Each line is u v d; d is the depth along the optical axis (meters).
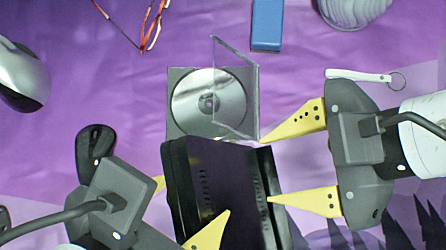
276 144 0.829
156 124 0.840
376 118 0.386
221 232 0.453
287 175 0.817
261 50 0.856
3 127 0.845
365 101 0.472
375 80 0.840
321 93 0.846
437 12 0.872
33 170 0.828
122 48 0.870
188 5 0.885
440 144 0.409
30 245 0.802
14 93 0.808
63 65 0.866
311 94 0.846
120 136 0.837
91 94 0.854
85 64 0.865
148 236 0.409
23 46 0.868
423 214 0.800
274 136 0.527
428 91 0.842
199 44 0.869
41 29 0.881
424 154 0.418
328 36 0.867
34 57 0.863
